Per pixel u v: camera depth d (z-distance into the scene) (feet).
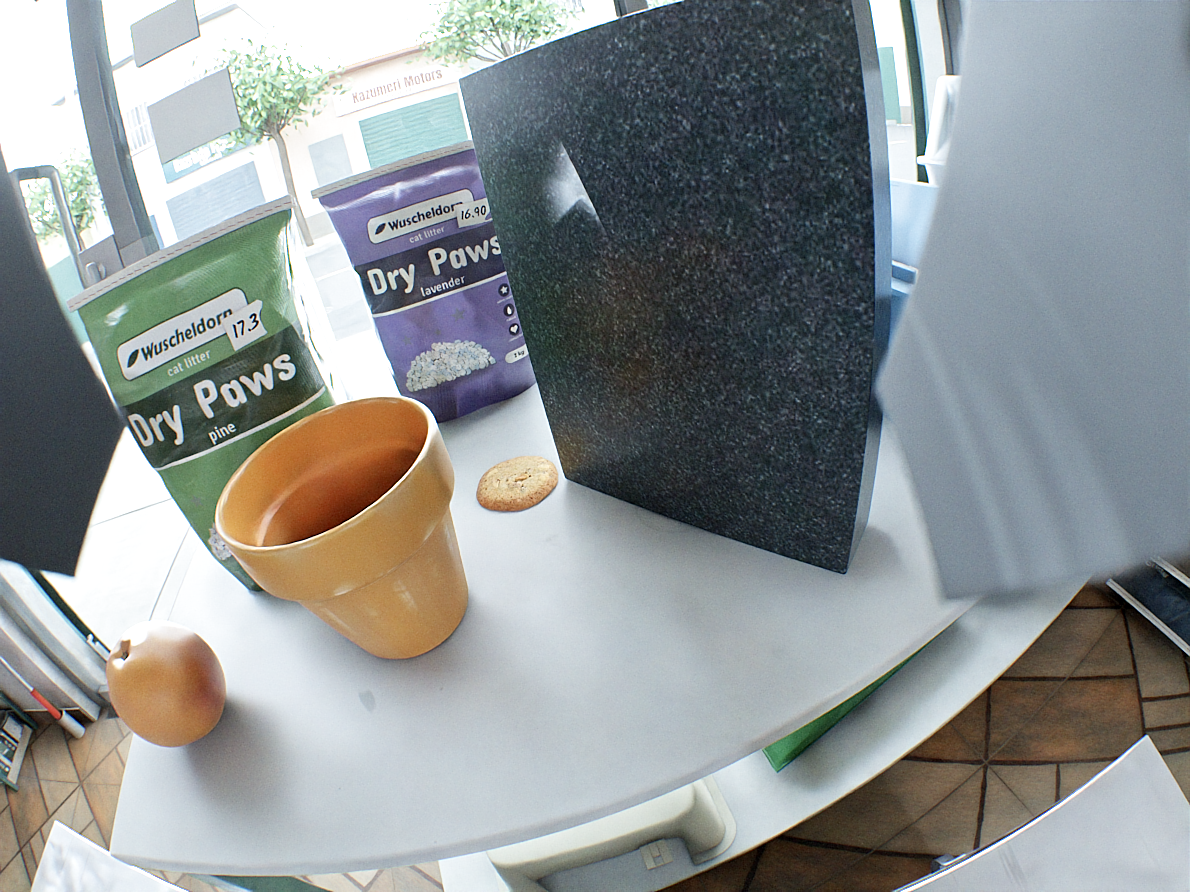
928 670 2.023
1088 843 0.429
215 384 0.920
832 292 0.667
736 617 0.875
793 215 0.652
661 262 0.833
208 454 0.944
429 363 1.646
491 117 0.907
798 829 1.842
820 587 0.883
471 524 1.261
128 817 0.477
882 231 0.636
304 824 0.562
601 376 1.063
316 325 1.613
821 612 0.832
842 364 0.707
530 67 0.794
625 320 0.946
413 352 1.615
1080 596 2.343
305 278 1.598
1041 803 1.374
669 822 1.399
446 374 1.675
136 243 1.870
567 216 0.912
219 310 0.904
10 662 2.018
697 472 1.016
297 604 1.067
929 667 2.035
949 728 2.041
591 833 1.396
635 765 0.653
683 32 0.609
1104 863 0.361
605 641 0.888
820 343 0.716
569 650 0.882
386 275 1.508
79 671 2.543
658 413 1.007
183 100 1.762
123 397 0.822
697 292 0.816
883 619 0.776
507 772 0.668
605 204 0.846
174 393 0.875
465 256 1.576
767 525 0.959
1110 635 1.980
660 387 0.970
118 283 0.862
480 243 1.586
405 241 1.495
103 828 1.591
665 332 0.899
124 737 2.437
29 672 2.123
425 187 1.528
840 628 0.790
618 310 0.945
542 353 1.153
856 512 0.806
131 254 1.877
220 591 1.122
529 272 1.051
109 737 2.393
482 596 1.039
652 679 0.795
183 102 1.766
